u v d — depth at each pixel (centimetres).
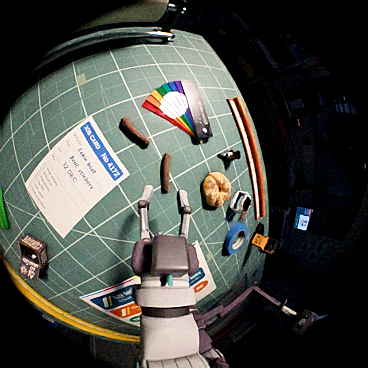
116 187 18.9
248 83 92.9
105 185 17.8
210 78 24.8
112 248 19.4
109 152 17.4
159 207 23.3
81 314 13.3
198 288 33.9
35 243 8.9
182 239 7.1
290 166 101.5
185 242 6.9
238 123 30.5
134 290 10.0
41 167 10.6
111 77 13.9
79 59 7.9
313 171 102.1
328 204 262.9
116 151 18.0
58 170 12.8
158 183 22.6
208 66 23.8
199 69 22.6
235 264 43.2
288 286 173.0
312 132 78.3
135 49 13.5
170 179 23.6
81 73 10.0
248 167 36.2
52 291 9.8
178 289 5.4
